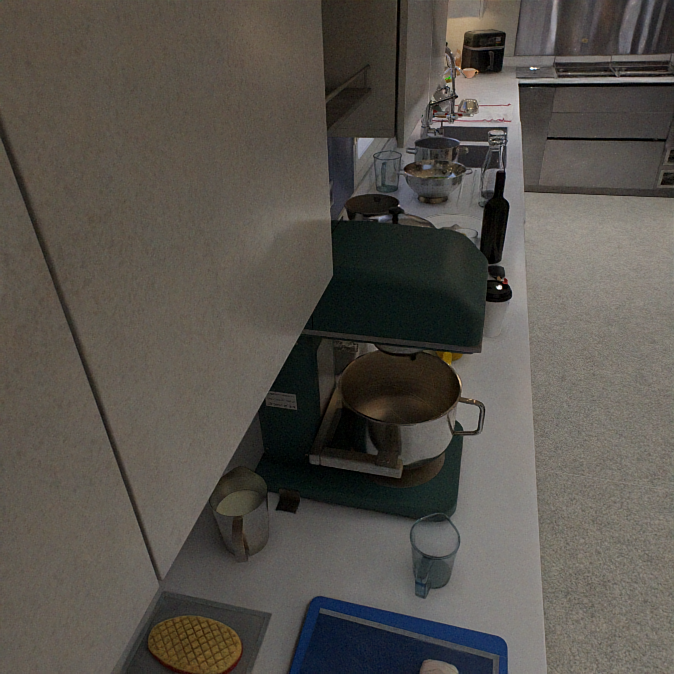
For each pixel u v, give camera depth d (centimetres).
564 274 375.6
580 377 284.2
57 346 25.5
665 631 178.1
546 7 486.1
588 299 347.5
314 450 99.9
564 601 187.0
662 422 255.3
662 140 462.1
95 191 26.9
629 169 475.1
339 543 100.5
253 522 93.9
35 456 24.9
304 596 92.4
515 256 193.4
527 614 88.6
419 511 101.7
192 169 35.4
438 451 101.4
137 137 29.6
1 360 22.6
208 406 41.3
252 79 42.7
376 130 121.1
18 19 21.7
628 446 243.7
